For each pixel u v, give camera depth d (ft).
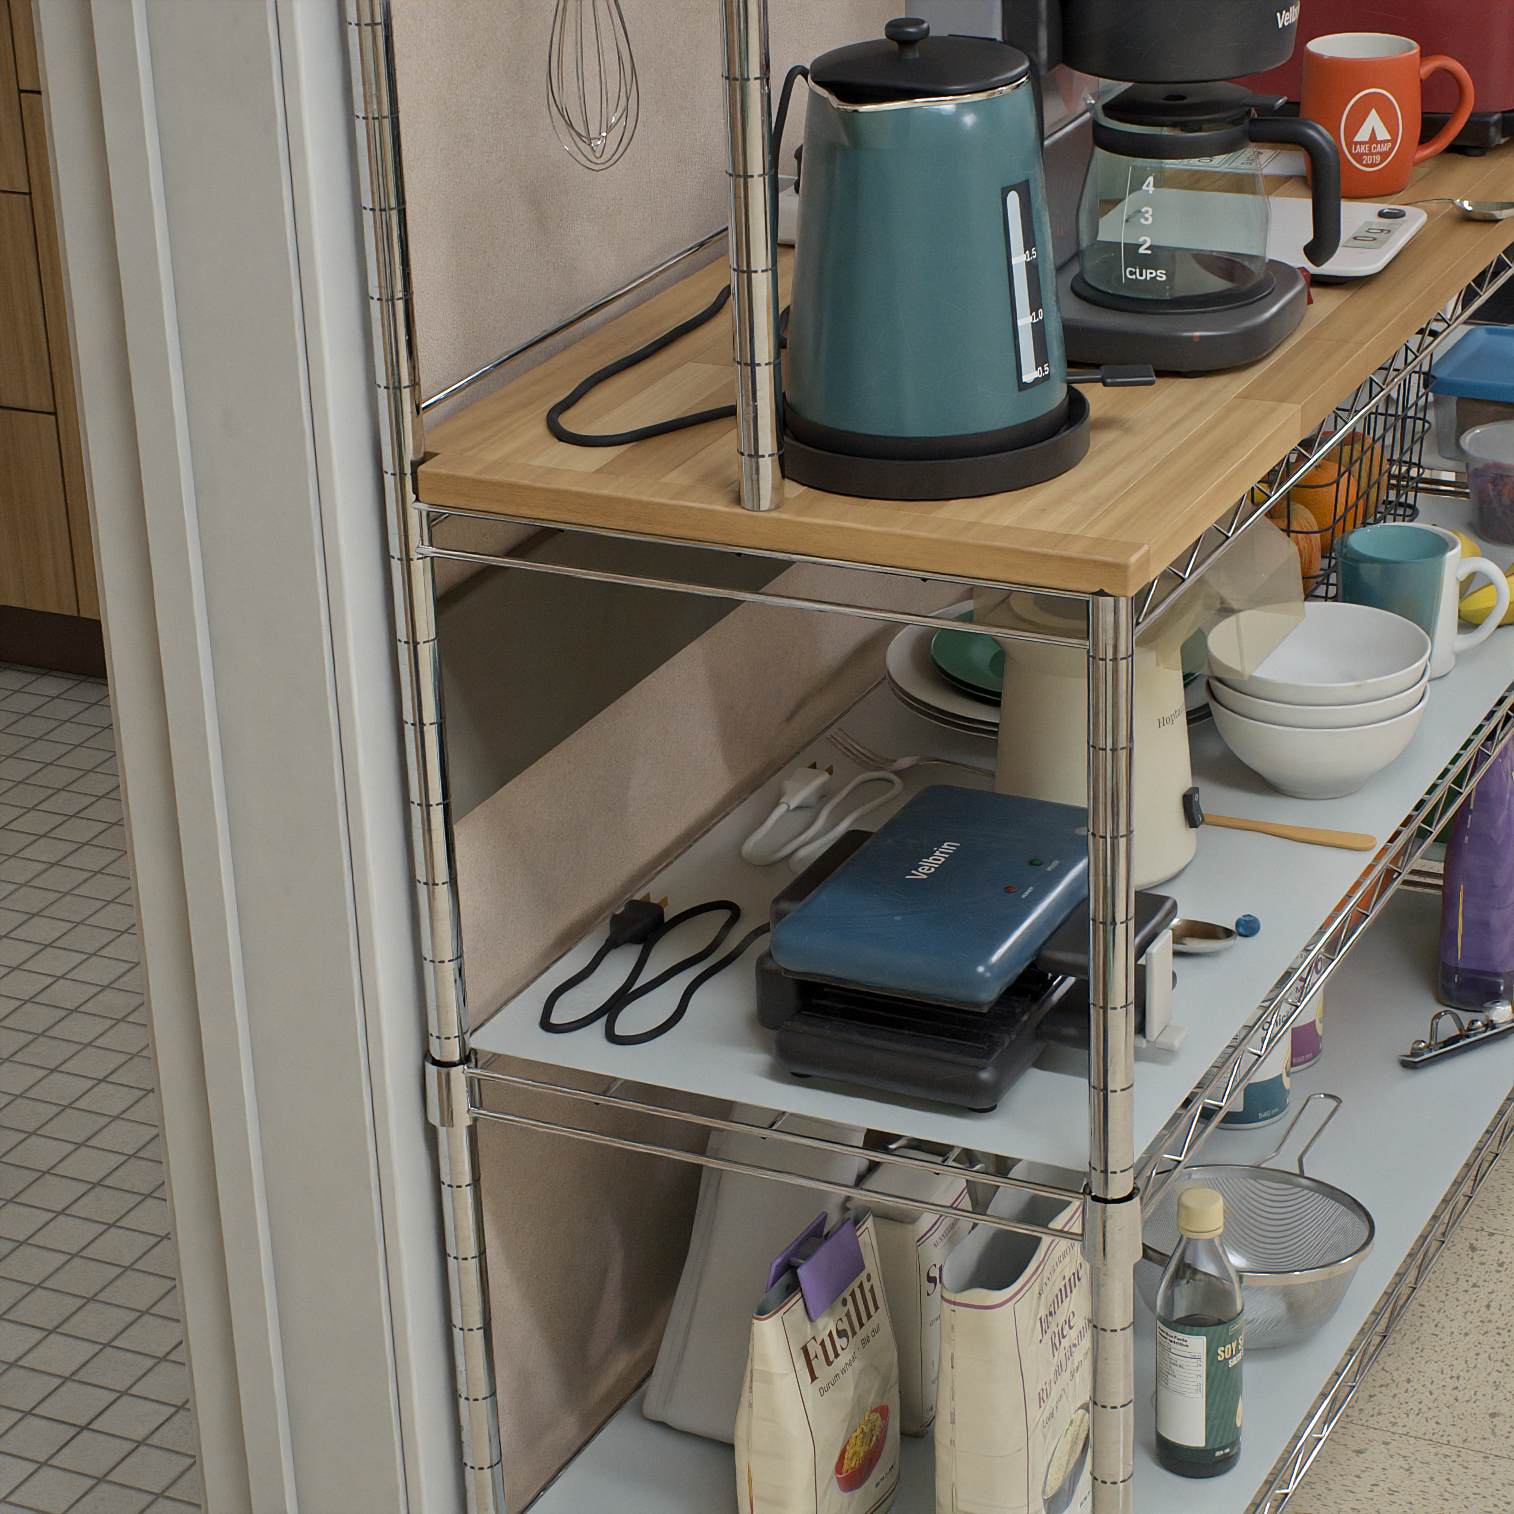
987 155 6.634
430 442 7.165
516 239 7.572
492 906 7.882
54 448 13.468
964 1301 7.394
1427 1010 10.155
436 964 7.466
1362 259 7.830
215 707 7.309
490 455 7.083
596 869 8.283
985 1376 7.446
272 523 7.090
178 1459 9.368
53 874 12.522
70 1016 11.580
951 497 6.757
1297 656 8.753
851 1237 7.861
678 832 8.623
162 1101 7.770
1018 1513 7.579
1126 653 6.555
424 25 7.144
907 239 6.648
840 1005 7.414
